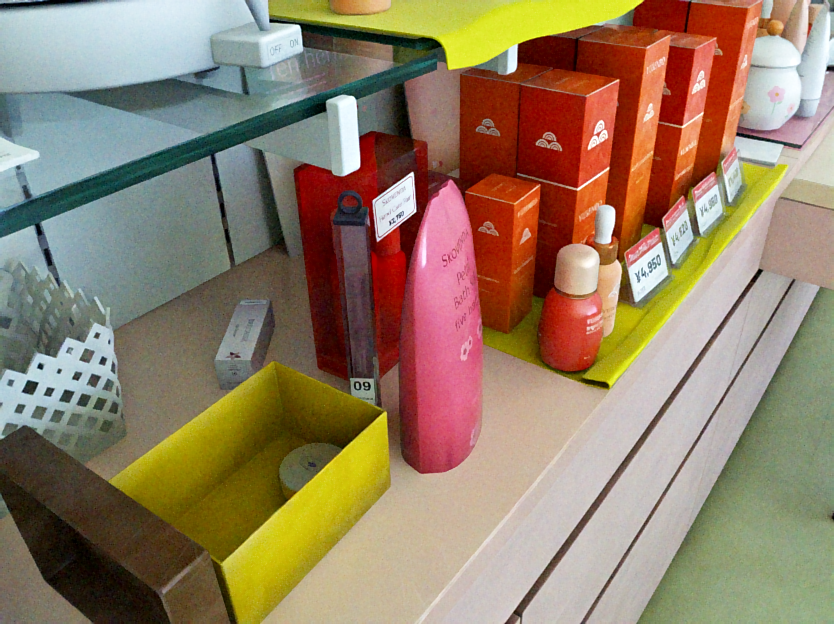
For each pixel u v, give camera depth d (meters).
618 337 0.555
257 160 0.647
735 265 0.811
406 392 0.413
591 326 0.496
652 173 0.690
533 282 0.574
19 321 0.498
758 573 1.238
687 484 1.061
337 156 0.272
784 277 1.221
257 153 0.644
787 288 1.354
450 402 0.413
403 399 0.419
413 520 0.410
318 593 0.370
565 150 0.528
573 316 0.491
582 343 0.500
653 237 0.607
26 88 0.259
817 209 0.875
